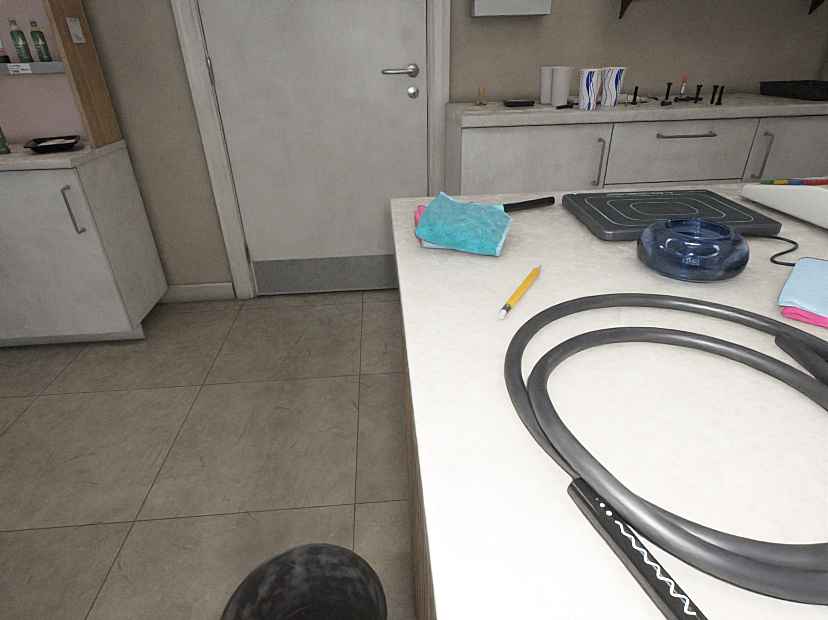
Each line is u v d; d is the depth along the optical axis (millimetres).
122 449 1549
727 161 1860
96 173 1847
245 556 1213
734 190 804
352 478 1424
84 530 1289
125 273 2013
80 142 1996
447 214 602
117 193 1986
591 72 1710
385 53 1994
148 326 2237
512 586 228
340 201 2274
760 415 327
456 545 247
